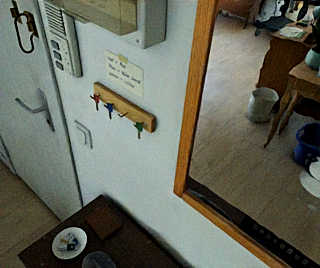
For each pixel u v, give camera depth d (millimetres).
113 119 820
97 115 876
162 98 627
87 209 1072
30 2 800
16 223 1904
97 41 696
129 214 1067
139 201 955
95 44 707
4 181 2155
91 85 815
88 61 766
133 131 775
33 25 843
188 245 859
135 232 1011
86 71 798
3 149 2039
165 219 885
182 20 496
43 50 884
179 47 527
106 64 713
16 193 2079
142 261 937
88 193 1281
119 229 1017
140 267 923
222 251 746
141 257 946
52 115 1135
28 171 1904
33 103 1219
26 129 1475
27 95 1222
